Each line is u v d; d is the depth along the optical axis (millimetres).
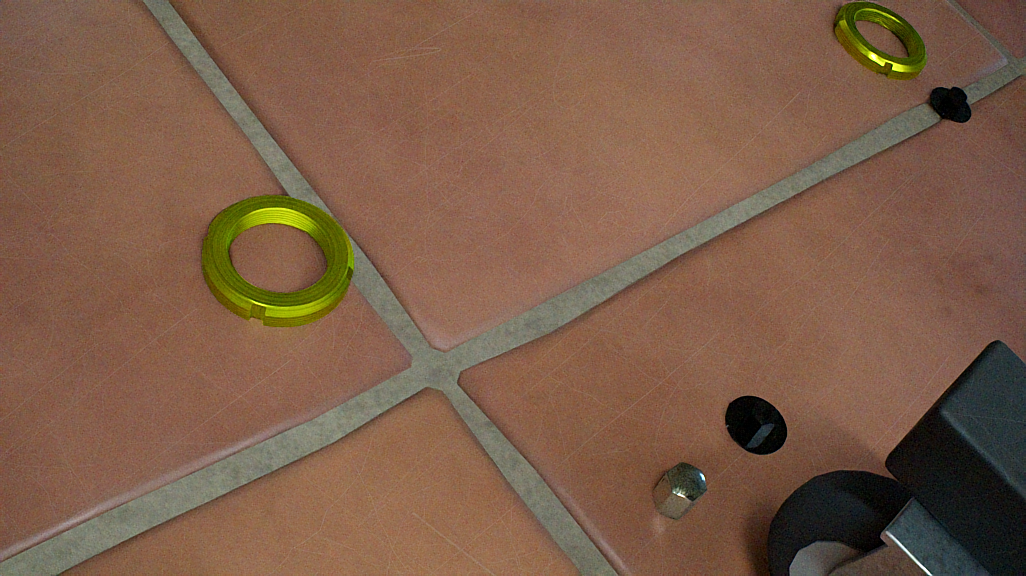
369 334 411
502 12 534
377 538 366
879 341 474
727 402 434
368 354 406
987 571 297
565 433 408
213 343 392
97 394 369
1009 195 559
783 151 528
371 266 432
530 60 519
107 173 422
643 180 492
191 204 424
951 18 645
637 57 540
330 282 409
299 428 385
